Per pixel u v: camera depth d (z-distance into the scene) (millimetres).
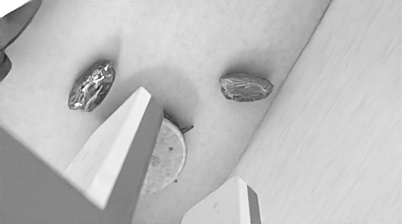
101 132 104
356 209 300
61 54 343
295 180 361
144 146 87
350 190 309
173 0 343
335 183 322
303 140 365
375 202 288
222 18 360
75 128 377
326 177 332
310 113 366
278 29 377
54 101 360
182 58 369
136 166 80
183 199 444
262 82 379
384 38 318
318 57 376
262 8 364
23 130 366
